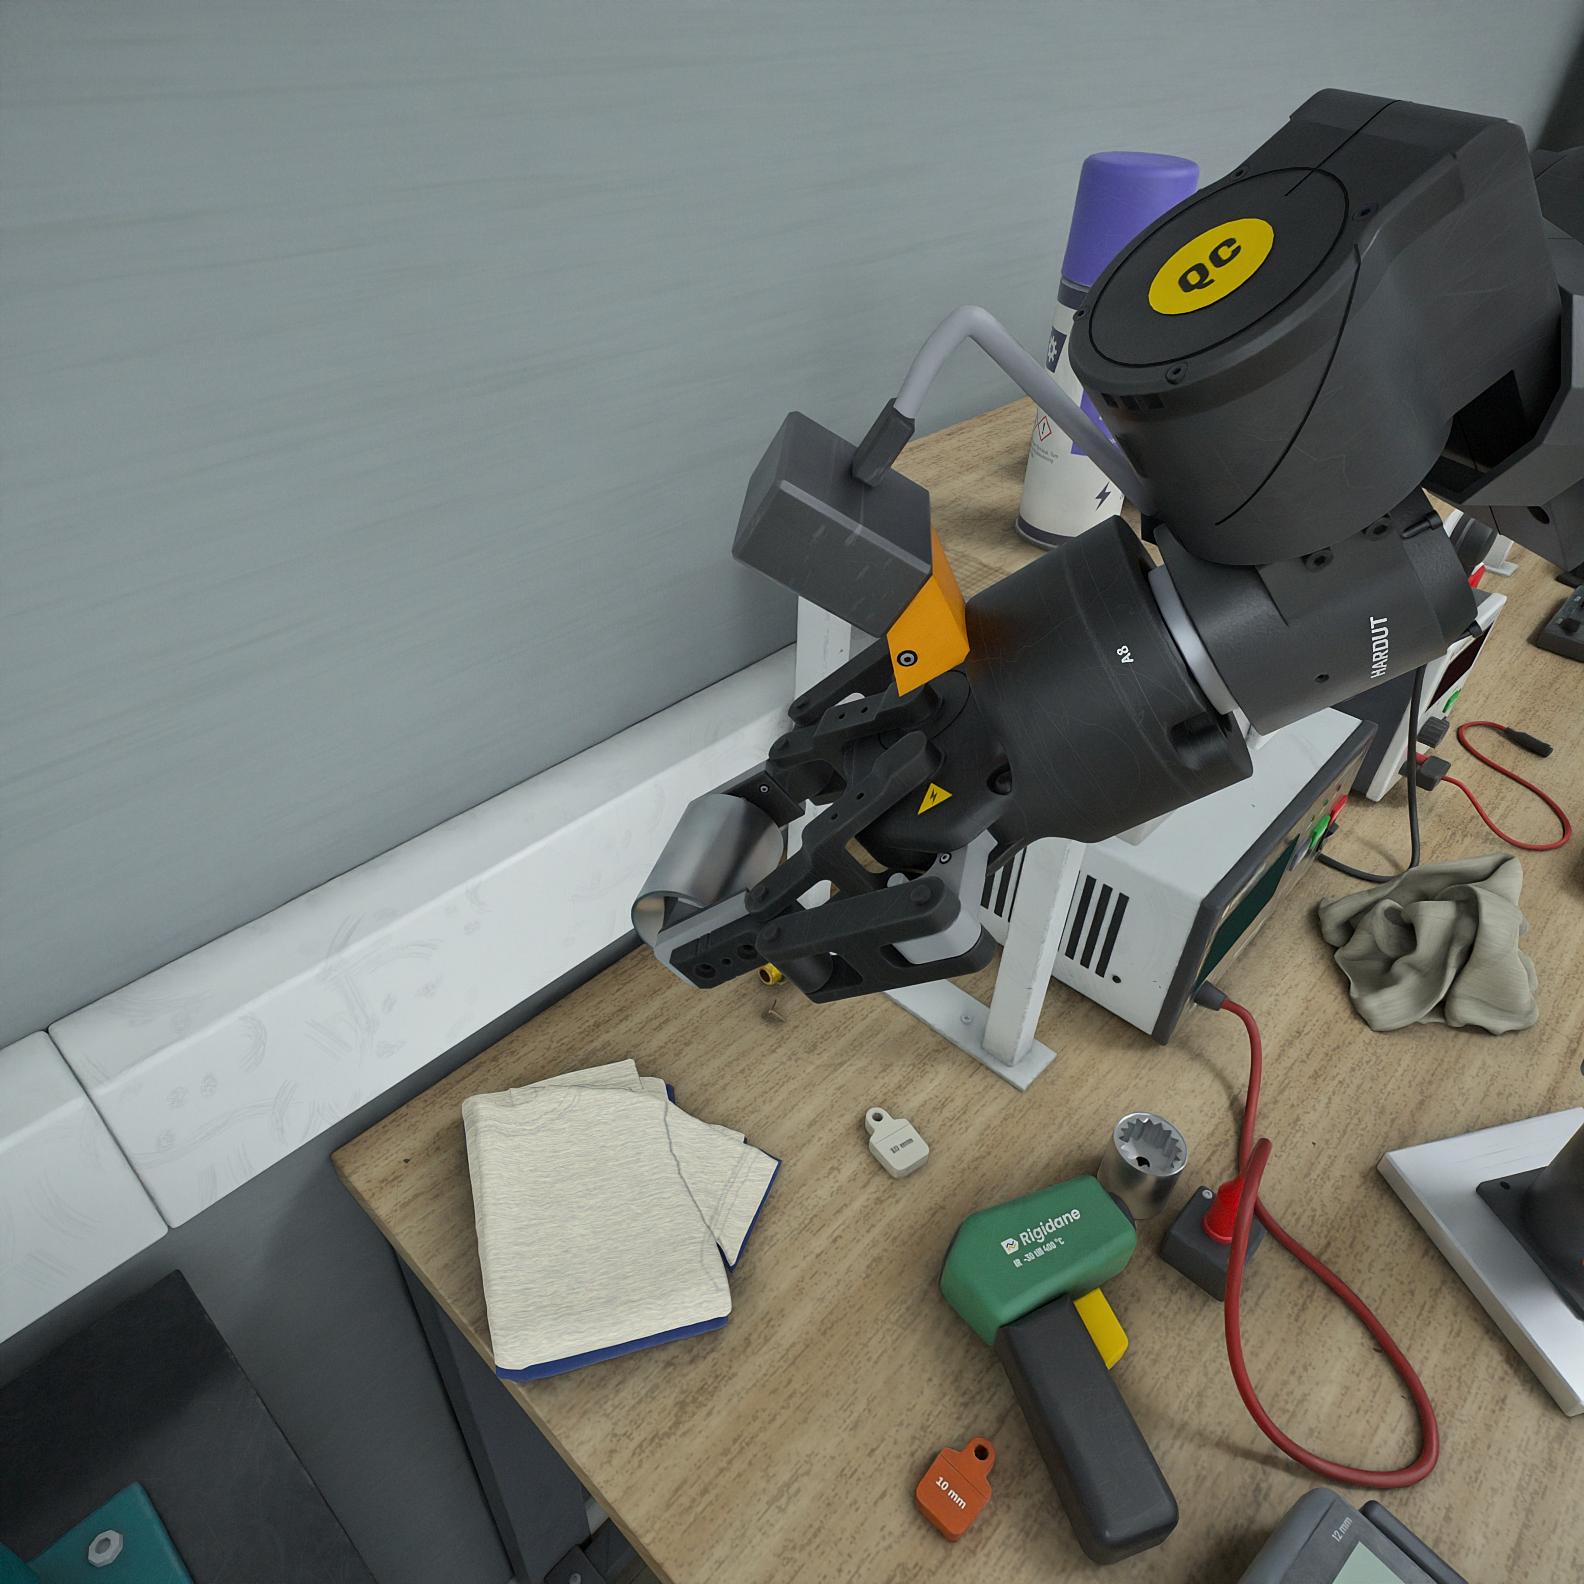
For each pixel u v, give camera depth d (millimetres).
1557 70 1474
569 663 620
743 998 742
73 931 474
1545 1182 594
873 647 355
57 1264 481
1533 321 201
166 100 366
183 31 361
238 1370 541
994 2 631
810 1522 498
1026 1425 534
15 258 355
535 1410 532
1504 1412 546
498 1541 1103
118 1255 504
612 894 658
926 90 623
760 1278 587
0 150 341
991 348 237
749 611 720
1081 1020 737
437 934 563
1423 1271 604
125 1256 508
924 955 262
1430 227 184
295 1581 474
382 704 539
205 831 499
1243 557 226
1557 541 238
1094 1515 474
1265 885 719
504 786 627
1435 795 952
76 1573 463
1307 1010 751
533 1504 948
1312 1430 536
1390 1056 722
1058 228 781
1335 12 940
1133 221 450
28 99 340
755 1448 521
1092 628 249
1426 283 191
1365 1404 547
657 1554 486
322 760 528
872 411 719
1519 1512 511
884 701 311
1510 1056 726
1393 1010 739
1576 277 205
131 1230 503
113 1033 481
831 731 325
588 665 632
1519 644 1171
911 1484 511
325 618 495
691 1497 504
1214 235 207
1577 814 937
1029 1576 484
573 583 595
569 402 540
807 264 616
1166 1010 695
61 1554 469
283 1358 715
